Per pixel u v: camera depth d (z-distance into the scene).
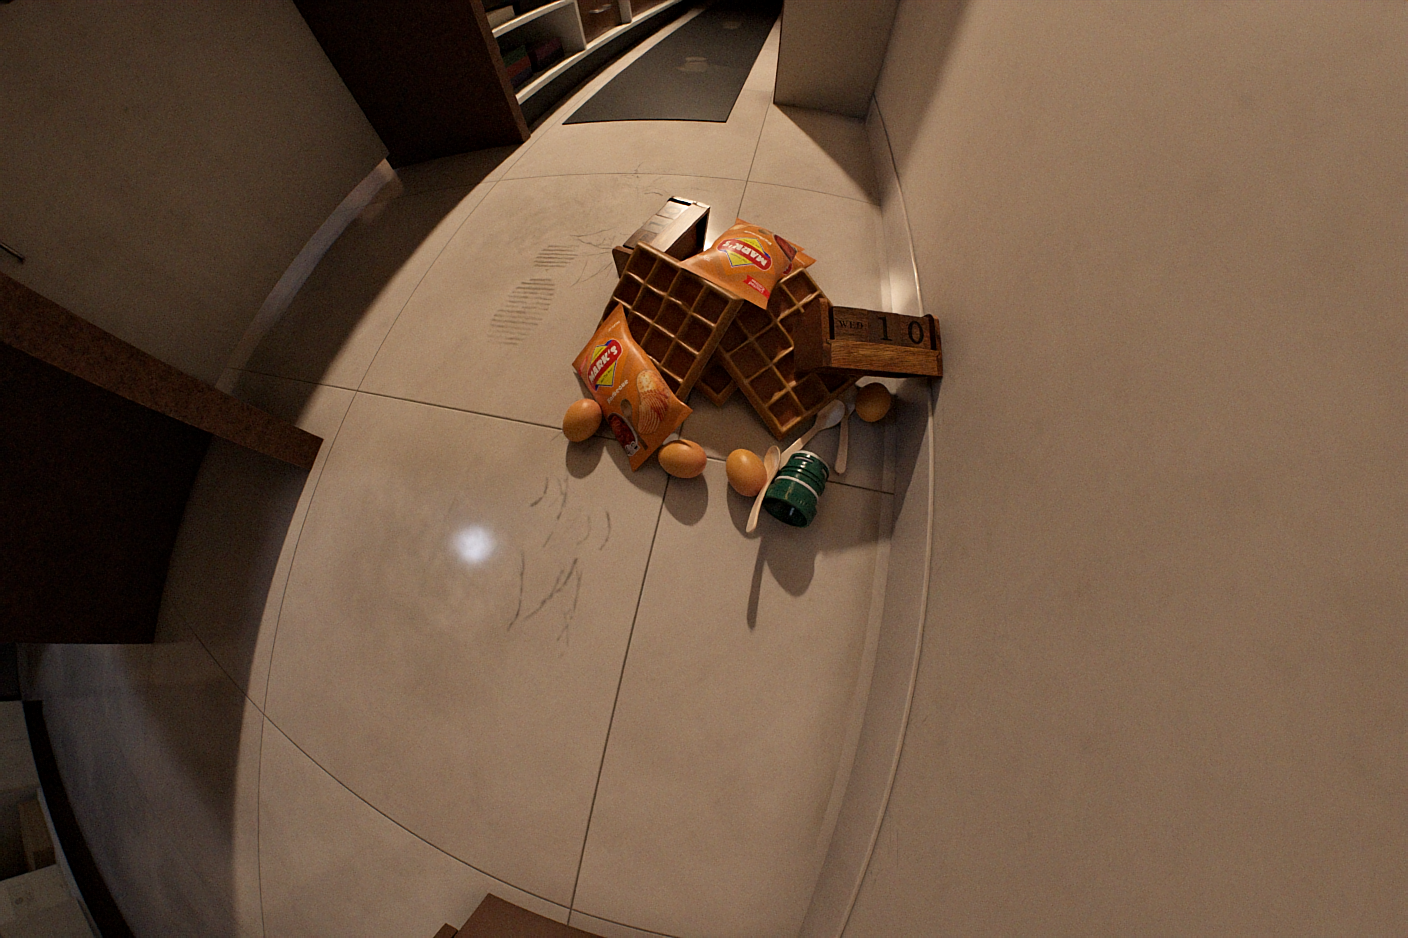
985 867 0.113
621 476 0.419
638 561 0.387
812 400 0.417
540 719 0.332
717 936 0.237
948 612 0.251
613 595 0.376
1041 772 0.115
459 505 0.414
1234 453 0.065
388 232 0.640
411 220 0.644
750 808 0.296
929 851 0.159
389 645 0.357
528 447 0.435
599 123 0.730
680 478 0.415
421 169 0.744
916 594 0.300
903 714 0.257
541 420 0.447
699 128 0.691
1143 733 0.075
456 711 0.333
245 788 0.259
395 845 0.265
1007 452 0.220
